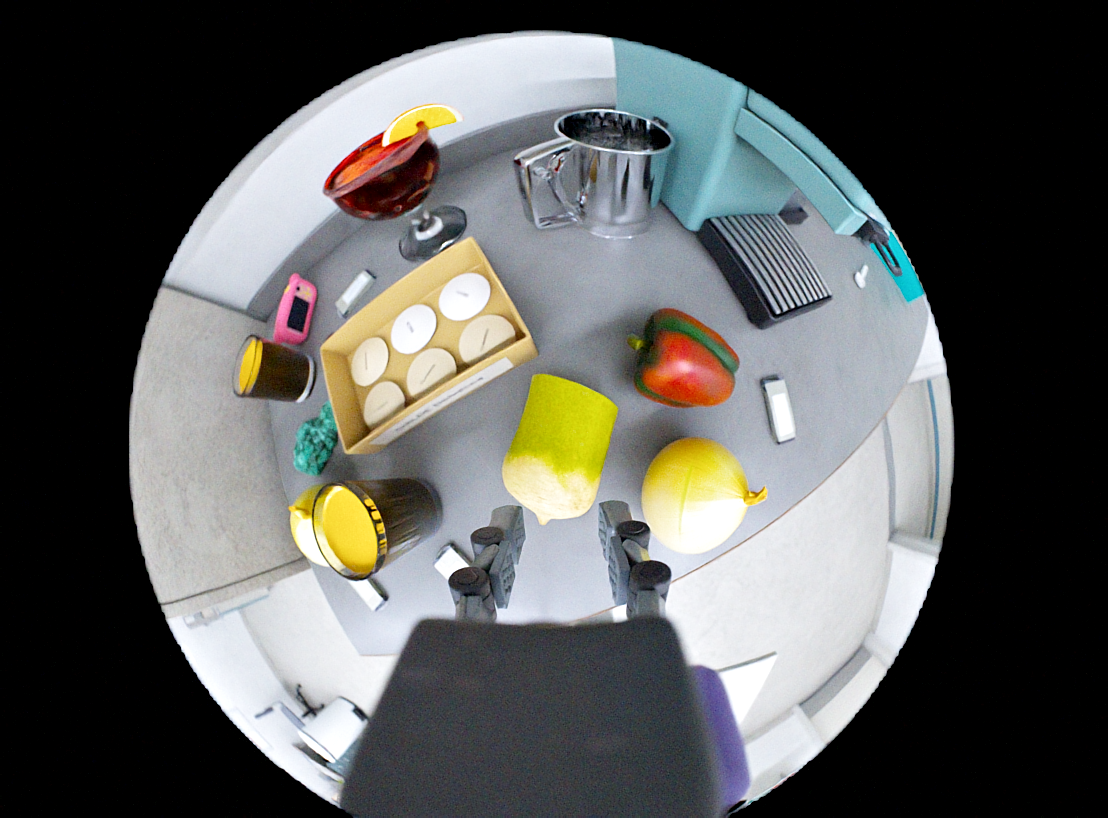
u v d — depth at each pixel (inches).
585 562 10.56
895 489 33.75
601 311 10.56
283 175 5.19
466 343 10.72
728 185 6.16
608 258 10.53
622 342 10.46
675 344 7.41
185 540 4.72
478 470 11.09
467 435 11.15
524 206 8.24
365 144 5.40
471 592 3.17
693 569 10.02
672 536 7.57
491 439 11.03
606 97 8.07
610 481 10.49
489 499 11.02
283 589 55.70
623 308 10.46
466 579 3.32
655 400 9.22
